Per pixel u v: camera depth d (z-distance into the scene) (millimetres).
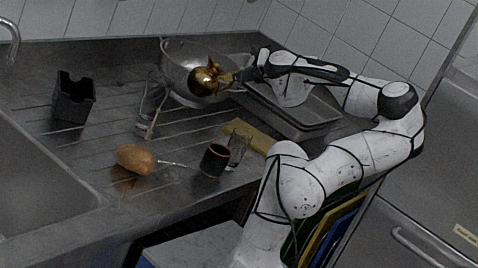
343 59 3160
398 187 2201
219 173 2159
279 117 2657
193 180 2117
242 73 2160
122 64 2639
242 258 1801
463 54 2877
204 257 1902
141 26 2634
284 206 1661
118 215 1805
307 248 2511
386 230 2241
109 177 1942
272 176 1740
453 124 2081
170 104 2518
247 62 3051
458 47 2038
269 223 1757
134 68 2666
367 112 1915
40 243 1589
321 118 2894
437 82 2084
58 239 1627
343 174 1707
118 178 1956
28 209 1997
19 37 1796
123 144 2132
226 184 2179
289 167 1704
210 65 2211
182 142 2302
